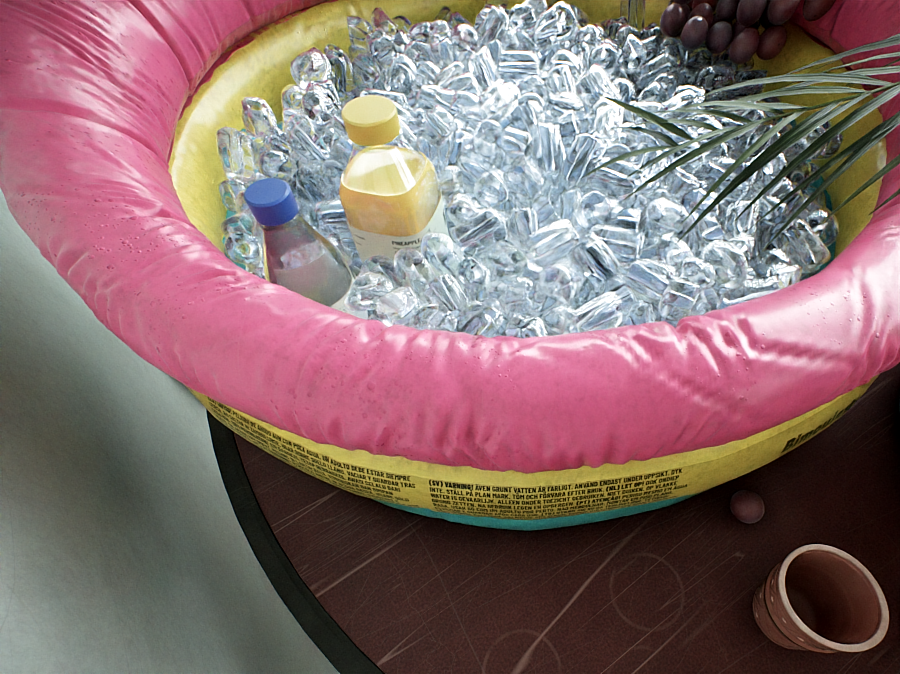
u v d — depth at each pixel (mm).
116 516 432
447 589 443
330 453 350
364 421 284
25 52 434
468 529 470
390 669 411
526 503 350
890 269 329
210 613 480
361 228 452
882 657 415
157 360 322
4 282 552
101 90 444
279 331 296
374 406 280
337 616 432
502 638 422
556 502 353
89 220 347
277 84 649
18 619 312
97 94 437
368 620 430
